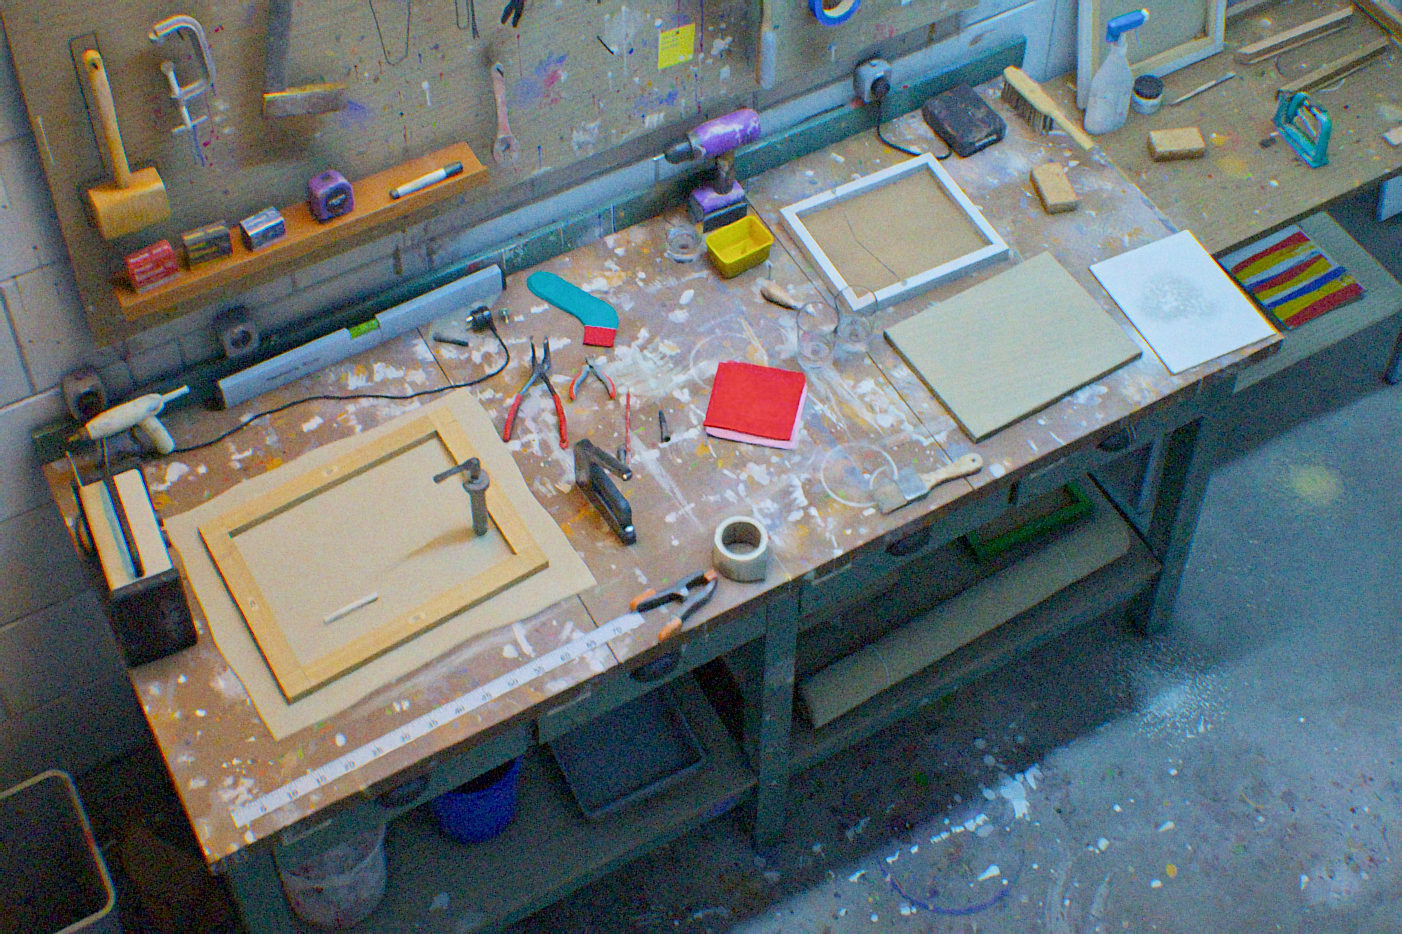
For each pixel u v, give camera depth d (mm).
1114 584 4310
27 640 3923
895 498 3586
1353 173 4280
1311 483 4809
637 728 4065
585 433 3691
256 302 3685
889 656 4083
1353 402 4974
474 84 3583
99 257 3395
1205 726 4376
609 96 3771
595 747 4035
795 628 3710
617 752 4029
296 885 3680
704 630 3449
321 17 3324
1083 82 4358
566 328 3857
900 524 3567
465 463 3414
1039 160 4173
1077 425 3717
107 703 4157
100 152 3264
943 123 4176
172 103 3234
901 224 4033
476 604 3440
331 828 3336
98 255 3391
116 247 3400
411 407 3726
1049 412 3736
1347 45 4550
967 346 3812
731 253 3987
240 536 3532
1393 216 5396
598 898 4101
